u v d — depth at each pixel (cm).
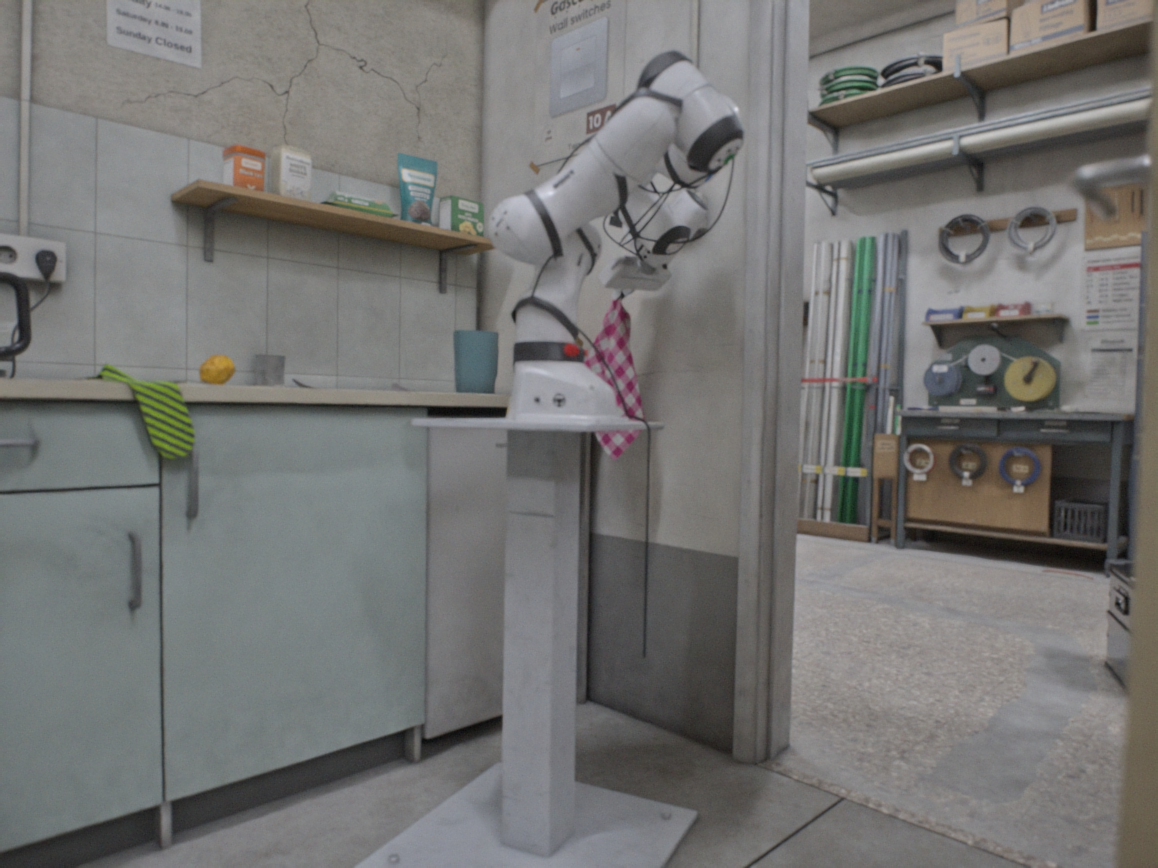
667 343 198.8
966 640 284.0
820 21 538.5
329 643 160.7
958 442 453.5
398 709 172.9
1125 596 235.2
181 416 135.6
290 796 161.7
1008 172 476.5
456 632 186.4
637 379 206.1
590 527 219.0
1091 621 312.1
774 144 176.8
